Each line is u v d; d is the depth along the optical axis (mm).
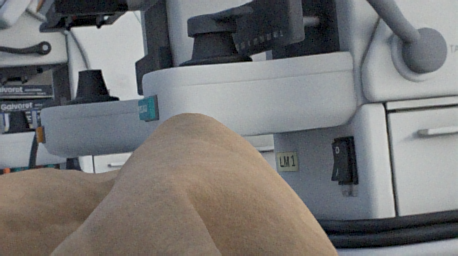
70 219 349
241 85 617
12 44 1326
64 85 1374
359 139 613
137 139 863
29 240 337
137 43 1361
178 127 354
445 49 605
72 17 891
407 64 605
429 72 604
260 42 636
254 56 852
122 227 306
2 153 1337
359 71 611
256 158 349
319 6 640
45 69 1400
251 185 324
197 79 609
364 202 613
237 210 316
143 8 942
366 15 614
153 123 625
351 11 612
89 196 363
